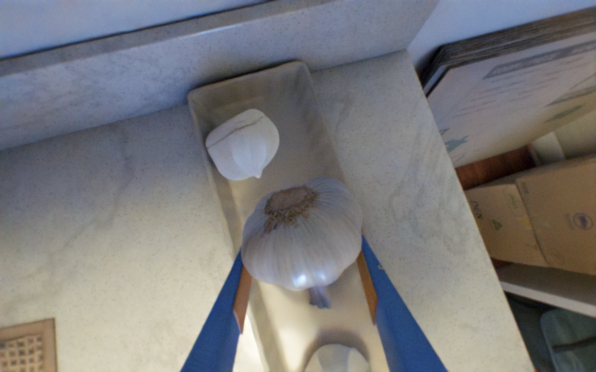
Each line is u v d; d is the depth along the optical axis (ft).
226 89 0.906
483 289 0.949
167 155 0.966
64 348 0.846
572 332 3.062
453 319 0.927
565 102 2.443
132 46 0.678
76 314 0.864
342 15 0.789
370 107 1.041
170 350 0.862
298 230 0.352
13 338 0.835
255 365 0.868
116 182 0.940
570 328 3.074
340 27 0.838
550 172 2.683
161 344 0.863
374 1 0.772
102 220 0.916
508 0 1.070
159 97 0.909
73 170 0.939
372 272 0.381
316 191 0.397
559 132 3.887
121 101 0.869
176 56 0.749
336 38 0.886
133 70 0.752
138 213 0.927
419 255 0.957
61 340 0.849
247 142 0.734
